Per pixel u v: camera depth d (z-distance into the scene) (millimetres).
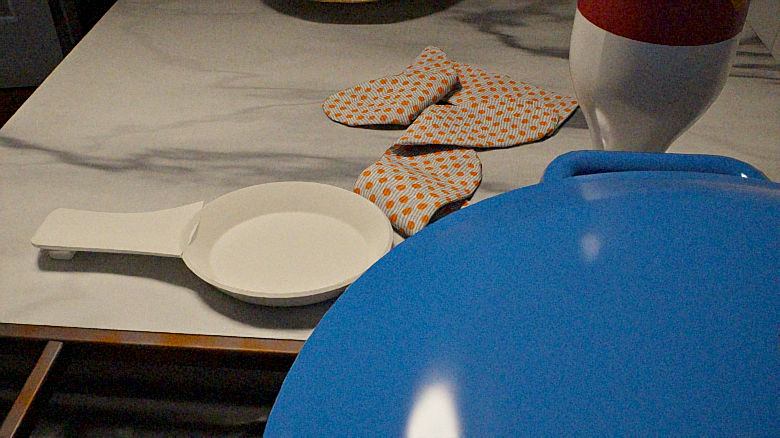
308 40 678
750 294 193
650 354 177
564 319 188
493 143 533
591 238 214
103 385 407
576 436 160
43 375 350
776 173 509
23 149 540
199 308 412
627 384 170
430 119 542
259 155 531
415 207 453
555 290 197
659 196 233
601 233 216
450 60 638
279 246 445
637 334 182
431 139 522
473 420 165
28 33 2363
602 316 188
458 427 164
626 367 174
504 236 222
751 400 164
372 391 181
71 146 542
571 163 305
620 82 353
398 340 192
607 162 306
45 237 437
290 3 746
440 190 472
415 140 518
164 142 545
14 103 2415
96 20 2927
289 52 659
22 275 434
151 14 729
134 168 519
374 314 209
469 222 245
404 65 638
